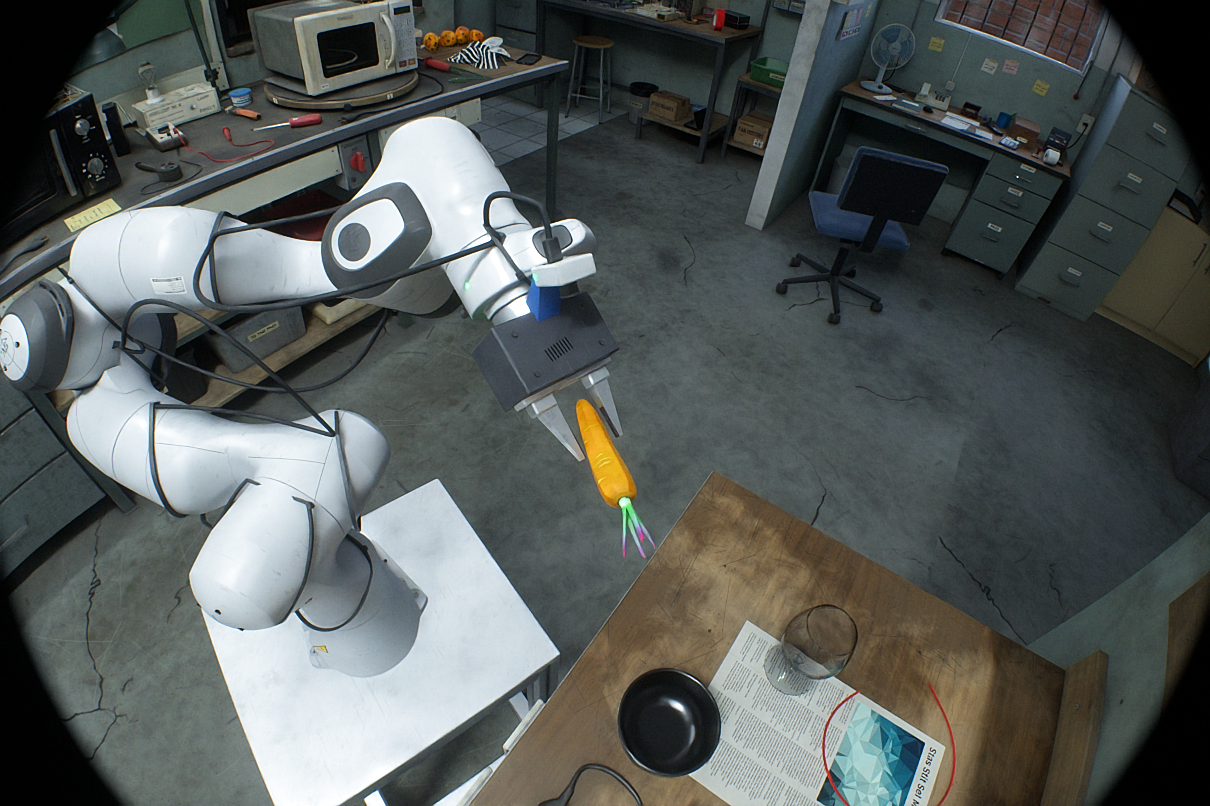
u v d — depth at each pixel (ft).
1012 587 5.844
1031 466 7.181
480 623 2.701
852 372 8.151
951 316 9.537
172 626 4.667
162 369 2.023
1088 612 2.472
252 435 1.772
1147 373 9.143
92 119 3.846
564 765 1.944
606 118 14.447
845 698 2.195
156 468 1.655
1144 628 1.976
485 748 4.363
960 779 1.982
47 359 1.513
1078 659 2.342
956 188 11.809
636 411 7.164
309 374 7.043
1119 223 8.685
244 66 6.284
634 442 6.798
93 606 4.637
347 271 1.479
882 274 10.256
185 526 5.377
